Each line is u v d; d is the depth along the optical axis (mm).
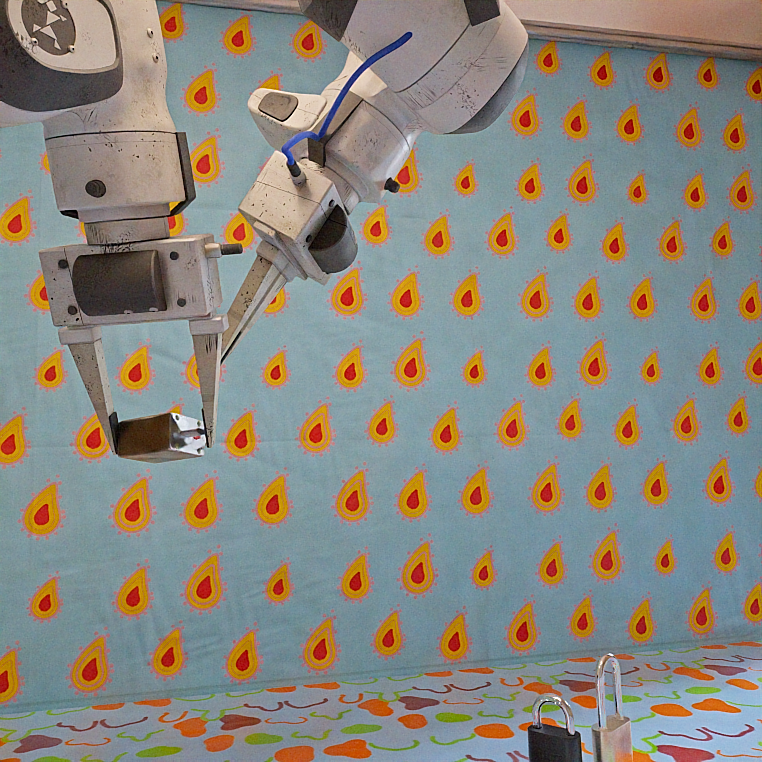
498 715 804
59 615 882
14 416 899
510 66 475
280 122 553
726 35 2243
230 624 923
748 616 1081
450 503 1004
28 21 363
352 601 959
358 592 962
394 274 1027
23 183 935
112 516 909
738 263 1153
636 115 1146
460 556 998
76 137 444
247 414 960
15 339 910
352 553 967
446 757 697
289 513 956
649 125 1149
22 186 934
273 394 970
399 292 1026
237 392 960
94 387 527
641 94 1153
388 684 926
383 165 550
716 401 1114
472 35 459
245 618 928
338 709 839
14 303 915
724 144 1175
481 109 488
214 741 754
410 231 1041
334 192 525
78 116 438
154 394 938
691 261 1135
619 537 1052
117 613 896
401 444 1000
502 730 760
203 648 913
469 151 1076
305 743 742
